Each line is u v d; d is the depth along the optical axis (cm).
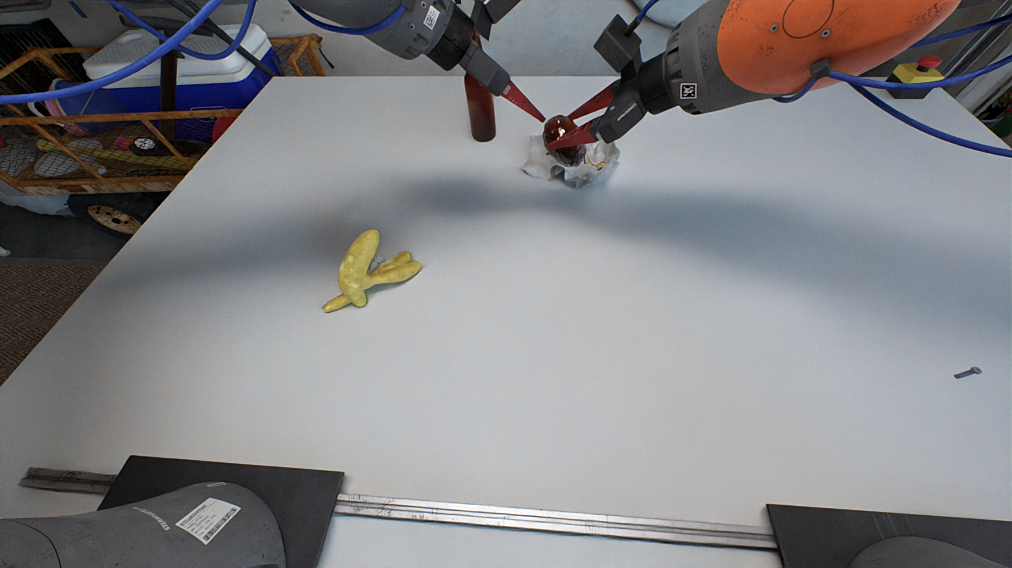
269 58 135.9
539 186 73.6
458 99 93.7
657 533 38.7
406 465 45.1
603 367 51.5
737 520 40.8
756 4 29.0
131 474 43.1
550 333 54.8
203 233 69.3
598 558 39.3
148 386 52.1
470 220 68.8
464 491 43.3
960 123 81.0
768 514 41.0
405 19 33.1
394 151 82.0
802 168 74.1
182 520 32.8
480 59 37.8
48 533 24.1
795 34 27.9
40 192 136.8
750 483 42.8
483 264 62.7
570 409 48.3
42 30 139.9
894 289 57.1
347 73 153.5
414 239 66.6
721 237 64.4
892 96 88.0
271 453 46.4
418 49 36.1
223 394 51.1
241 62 121.1
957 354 50.8
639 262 61.8
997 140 77.2
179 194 76.0
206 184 77.6
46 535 23.8
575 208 69.7
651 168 75.7
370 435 47.3
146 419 49.4
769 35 29.0
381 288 60.6
